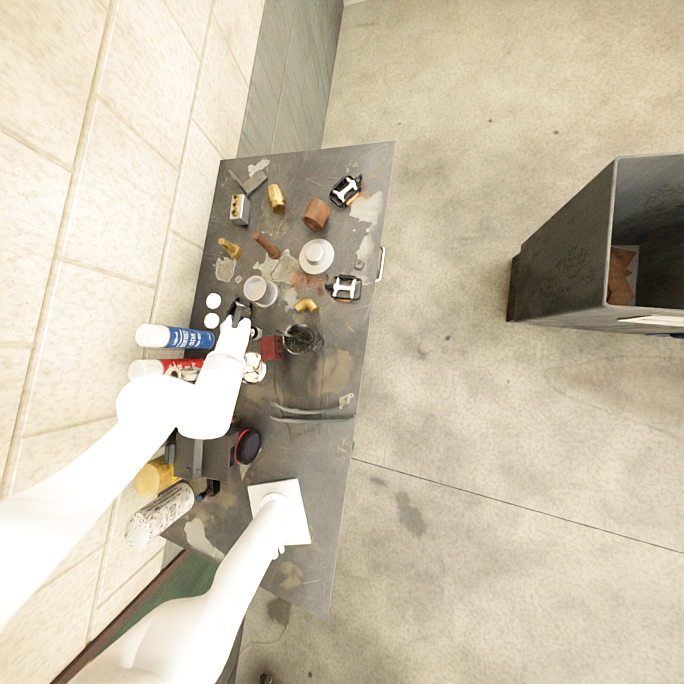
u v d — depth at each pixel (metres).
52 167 0.401
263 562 0.432
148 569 0.707
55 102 0.394
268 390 0.629
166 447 0.519
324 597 0.537
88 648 0.560
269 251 0.625
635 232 0.949
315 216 0.571
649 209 0.831
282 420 0.590
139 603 0.680
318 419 0.583
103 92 0.454
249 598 0.380
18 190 0.368
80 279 0.458
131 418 0.243
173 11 0.560
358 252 0.597
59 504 0.207
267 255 0.672
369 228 0.595
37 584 0.171
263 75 0.925
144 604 0.709
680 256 0.874
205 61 0.662
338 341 0.588
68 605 0.514
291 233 0.657
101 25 0.438
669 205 0.802
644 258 0.991
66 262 0.436
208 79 0.680
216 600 0.335
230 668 1.366
